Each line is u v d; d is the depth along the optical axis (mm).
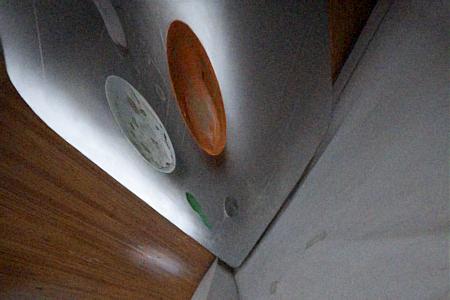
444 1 408
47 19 412
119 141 471
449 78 276
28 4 407
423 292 141
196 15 435
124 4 416
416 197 198
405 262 163
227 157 527
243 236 676
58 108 445
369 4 1006
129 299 1364
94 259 1150
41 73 429
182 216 571
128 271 1233
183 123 477
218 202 578
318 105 550
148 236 1133
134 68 438
